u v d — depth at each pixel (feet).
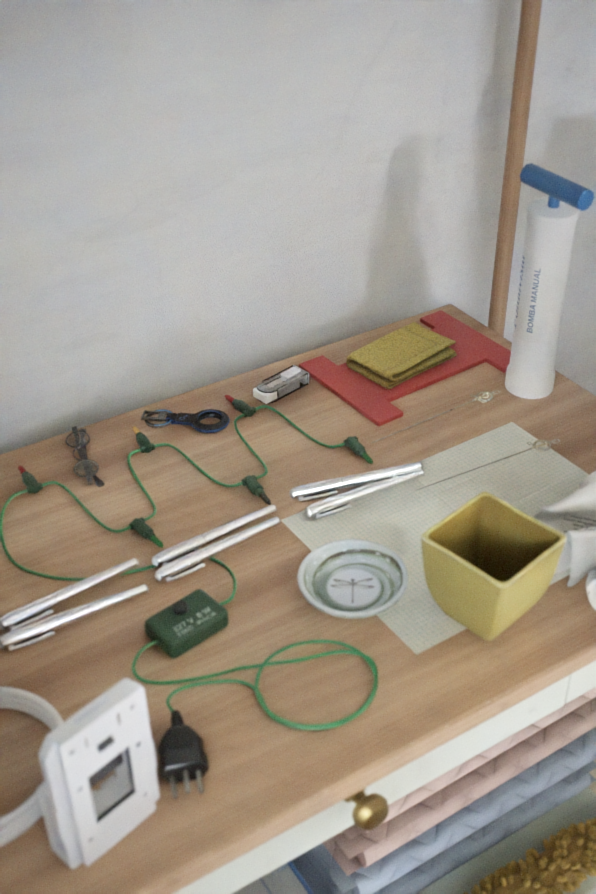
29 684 2.882
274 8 3.545
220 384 4.067
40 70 3.236
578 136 4.607
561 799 4.473
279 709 2.802
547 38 4.239
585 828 4.301
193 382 4.153
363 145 4.020
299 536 3.350
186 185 3.702
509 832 4.356
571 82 4.427
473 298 4.764
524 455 3.674
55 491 3.553
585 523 3.325
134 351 3.933
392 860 4.003
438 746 2.779
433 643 2.978
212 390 4.034
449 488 3.534
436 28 3.932
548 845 4.246
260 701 2.799
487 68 4.153
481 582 2.789
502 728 3.162
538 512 3.429
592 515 3.312
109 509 3.474
